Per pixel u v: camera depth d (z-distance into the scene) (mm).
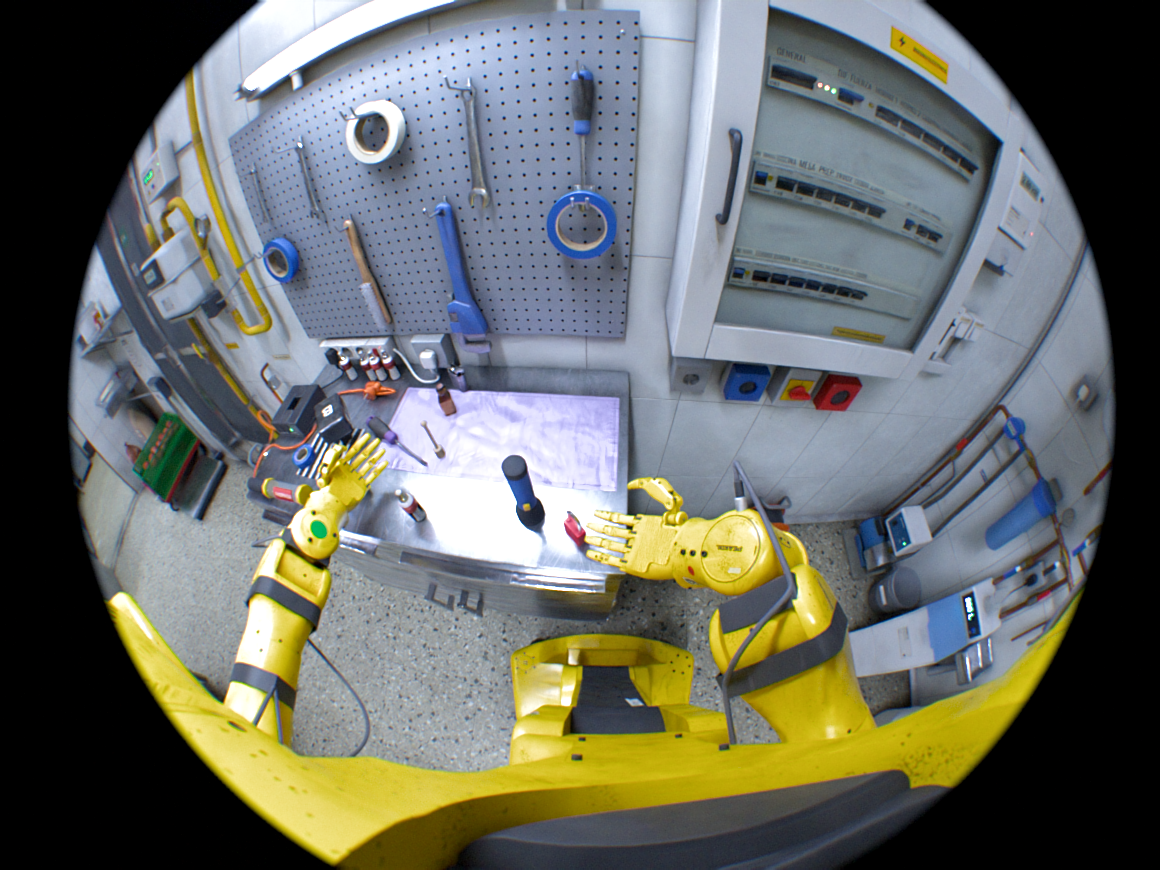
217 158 357
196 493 1319
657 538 380
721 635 230
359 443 551
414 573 774
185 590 948
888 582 1050
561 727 217
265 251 531
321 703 842
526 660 825
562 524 588
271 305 722
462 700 979
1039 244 309
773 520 1233
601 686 523
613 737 208
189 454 1439
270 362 906
